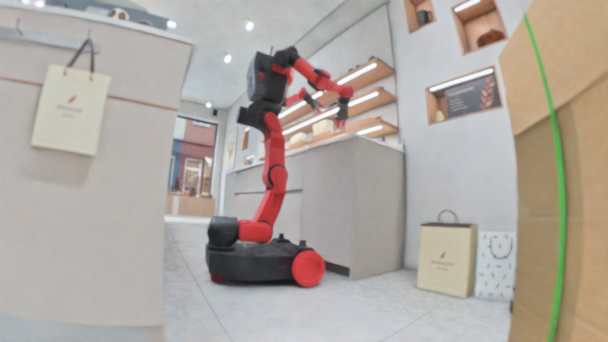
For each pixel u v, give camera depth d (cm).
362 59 276.3
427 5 199.6
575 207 25.0
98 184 45.9
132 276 48.4
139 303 48.3
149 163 53.9
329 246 165.2
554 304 26.1
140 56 53.1
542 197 35.2
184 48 60.6
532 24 31.8
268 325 80.4
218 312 86.0
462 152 148.5
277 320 85.3
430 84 173.9
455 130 154.2
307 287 129.3
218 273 118.8
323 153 183.9
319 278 132.9
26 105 34.8
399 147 194.5
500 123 126.3
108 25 47.4
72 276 39.4
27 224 34.0
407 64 194.1
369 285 134.5
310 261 132.7
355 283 138.9
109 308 43.5
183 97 587.7
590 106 20.9
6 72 30.6
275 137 152.2
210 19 314.3
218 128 662.6
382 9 253.1
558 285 26.2
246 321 81.7
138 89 52.9
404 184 187.6
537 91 34.6
